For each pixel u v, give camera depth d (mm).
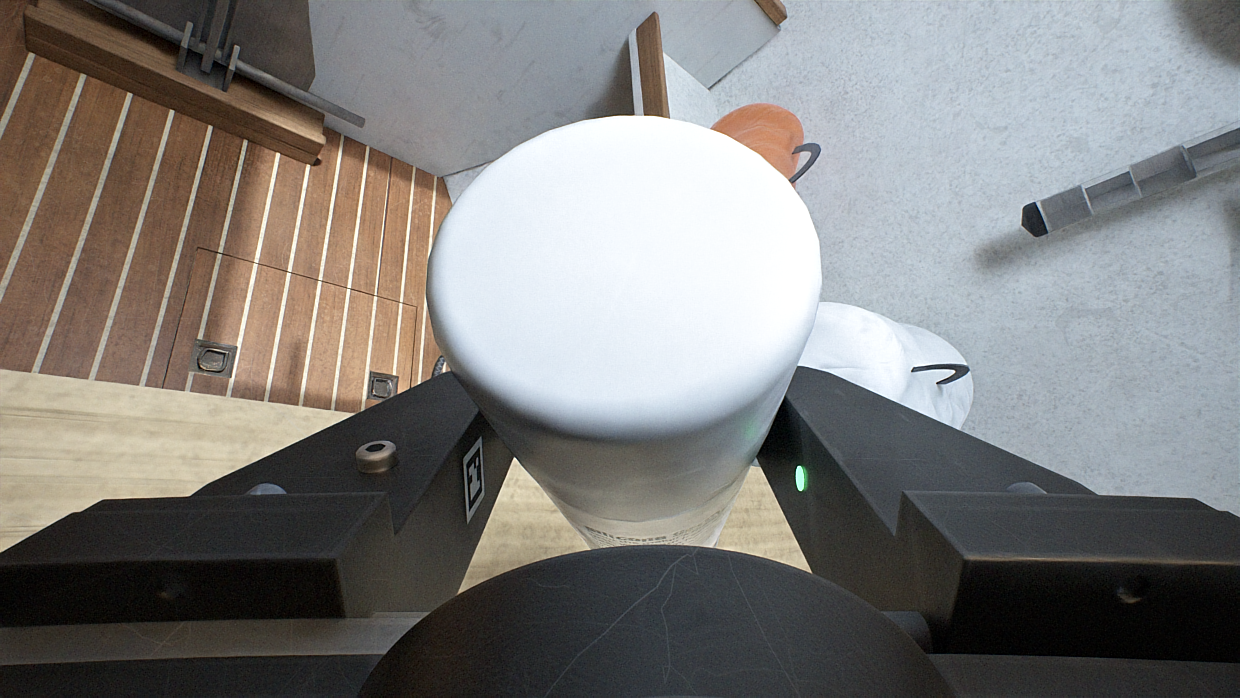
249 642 55
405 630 56
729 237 83
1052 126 840
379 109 1175
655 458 79
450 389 121
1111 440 867
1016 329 915
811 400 114
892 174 988
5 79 874
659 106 926
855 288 1068
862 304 1065
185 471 228
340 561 56
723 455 90
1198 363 792
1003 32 856
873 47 970
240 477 85
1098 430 874
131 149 954
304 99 1088
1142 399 835
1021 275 897
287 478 84
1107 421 865
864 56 981
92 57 913
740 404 74
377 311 1170
